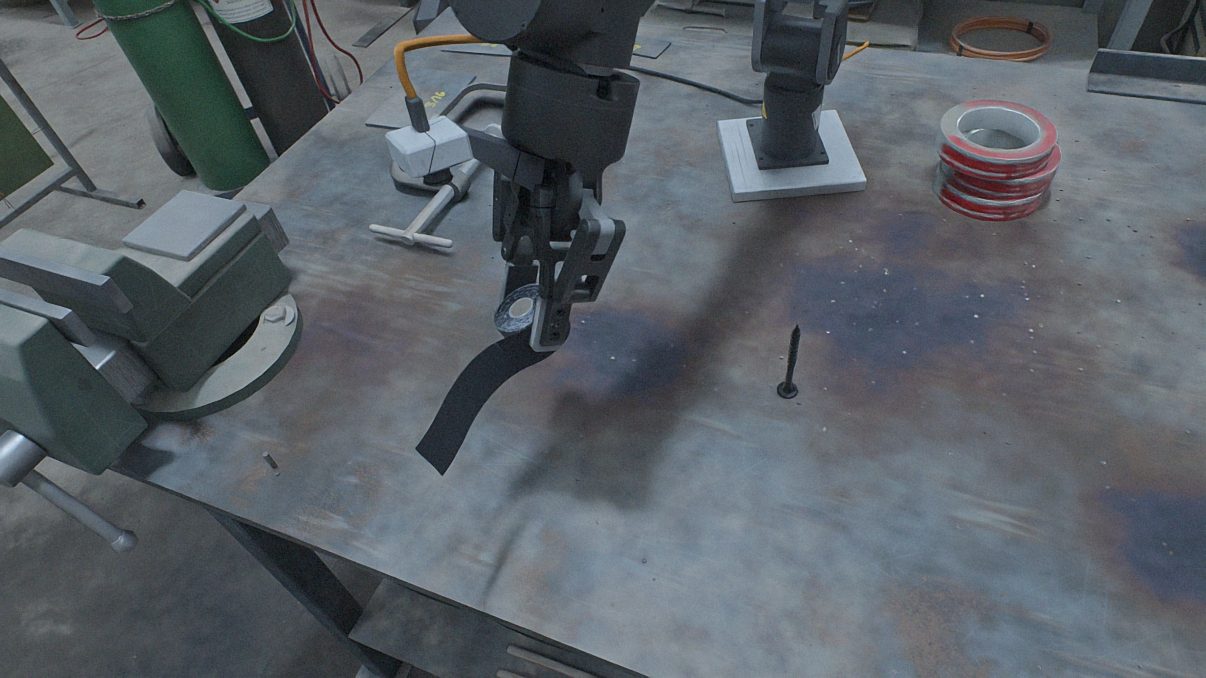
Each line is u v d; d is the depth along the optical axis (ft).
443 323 2.444
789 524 1.859
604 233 1.325
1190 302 2.220
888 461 1.953
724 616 1.721
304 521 1.990
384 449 2.125
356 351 2.393
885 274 2.410
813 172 2.722
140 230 2.240
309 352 2.409
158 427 2.256
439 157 1.269
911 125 2.950
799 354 2.221
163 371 2.139
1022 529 1.796
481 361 1.558
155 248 2.176
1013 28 7.576
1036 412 2.012
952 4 8.075
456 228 2.772
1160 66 2.926
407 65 3.668
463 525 1.940
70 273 1.843
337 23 10.861
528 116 1.319
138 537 5.348
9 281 7.479
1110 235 2.439
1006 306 2.273
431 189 2.861
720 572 1.792
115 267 1.879
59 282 1.887
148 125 7.865
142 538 5.339
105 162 8.845
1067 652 1.603
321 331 2.469
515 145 1.366
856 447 1.990
